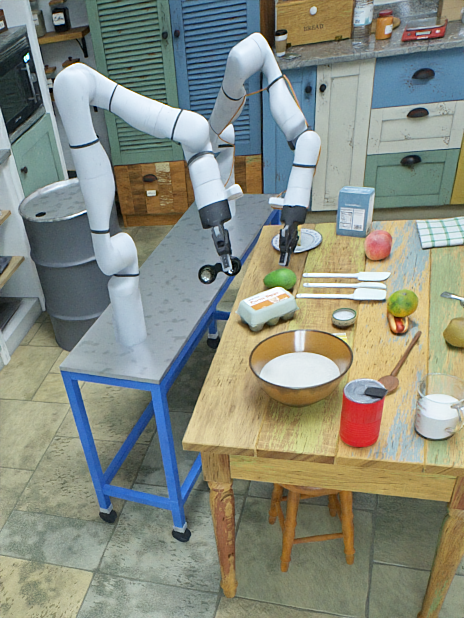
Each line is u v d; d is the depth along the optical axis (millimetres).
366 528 2251
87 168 1614
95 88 1543
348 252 2094
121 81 3697
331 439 1517
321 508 2352
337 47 3263
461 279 1863
